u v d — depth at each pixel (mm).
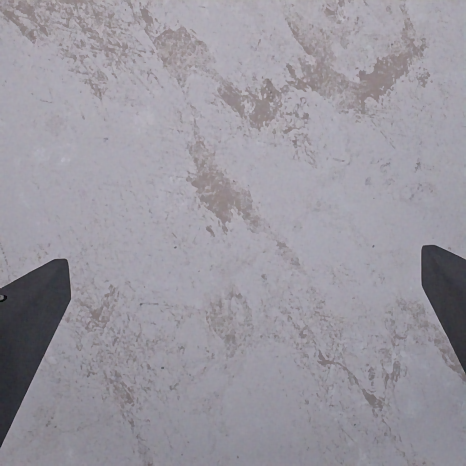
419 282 450
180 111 410
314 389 430
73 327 392
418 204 450
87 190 395
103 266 397
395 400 444
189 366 409
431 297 168
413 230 449
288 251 426
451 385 455
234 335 417
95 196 397
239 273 418
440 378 453
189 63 412
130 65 403
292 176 428
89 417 394
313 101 432
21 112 387
